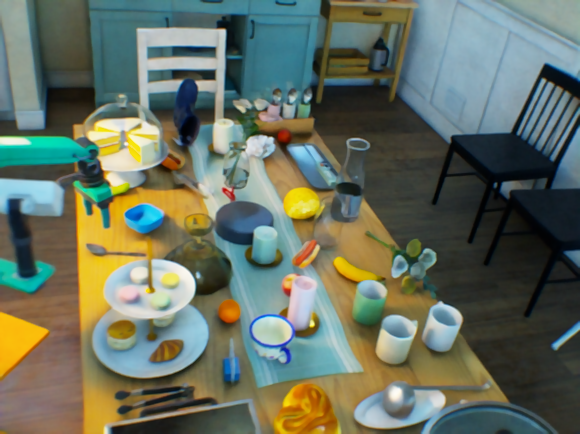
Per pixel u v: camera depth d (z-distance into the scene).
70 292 2.628
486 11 3.821
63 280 2.686
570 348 2.707
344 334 1.553
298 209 1.920
